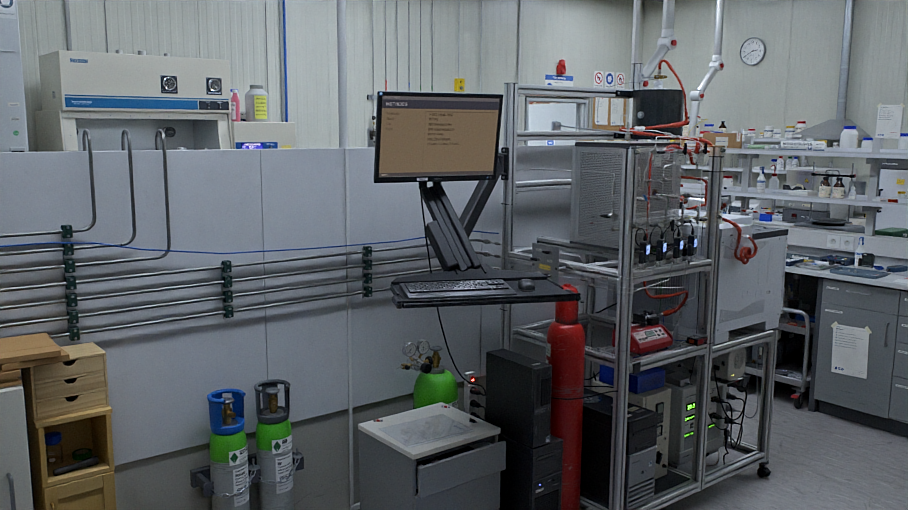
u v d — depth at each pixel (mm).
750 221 4064
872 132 7271
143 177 2864
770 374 3988
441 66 7439
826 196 5257
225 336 3137
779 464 4241
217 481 3045
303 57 6564
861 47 7276
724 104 8416
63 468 2637
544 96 8441
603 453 3455
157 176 2894
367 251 3450
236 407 3123
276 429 3141
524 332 3787
